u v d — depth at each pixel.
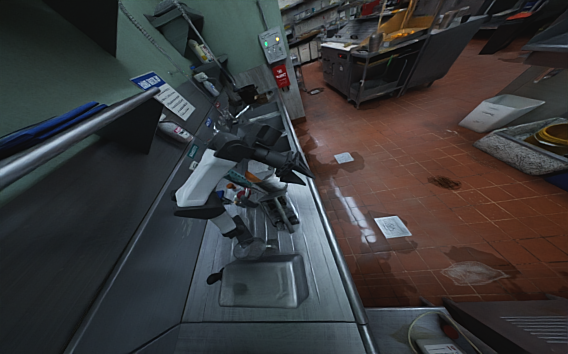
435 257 0.931
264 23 1.322
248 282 0.418
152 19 0.932
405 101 2.108
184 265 0.547
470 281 0.824
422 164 1.381
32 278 0.292
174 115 0.819
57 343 0.291
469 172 1.210
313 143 2.083
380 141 1.732
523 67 1.859
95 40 0.559
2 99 0.333
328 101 2.821
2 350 0.247
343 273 0.425
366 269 0.991
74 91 0.456
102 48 0.584
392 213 1.174
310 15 4.328
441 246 0.958
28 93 0.371
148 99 0.379
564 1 2.099
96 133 0.461
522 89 1.219
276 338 0.386
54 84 0.420
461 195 1.117
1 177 0.151
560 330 0.485
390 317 0.721
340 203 1.360
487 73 1.988
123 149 0.523
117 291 0.370
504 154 1.160
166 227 0.536
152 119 0.438
